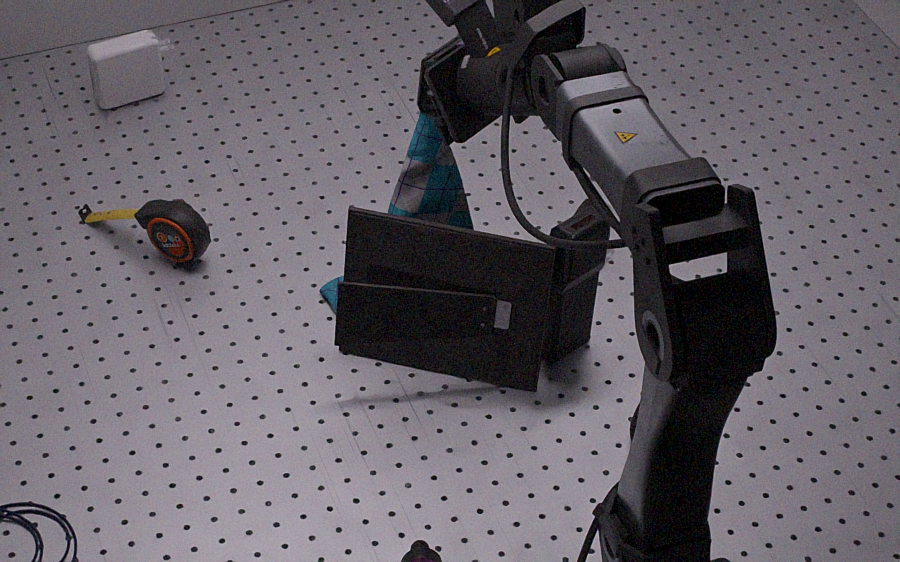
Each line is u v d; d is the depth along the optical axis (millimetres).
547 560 1428
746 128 1859
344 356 1597
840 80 1926
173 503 1465
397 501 1471
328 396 1559
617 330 1628
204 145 1821
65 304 1640
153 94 1874
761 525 1459
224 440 1518
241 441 1518
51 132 1832
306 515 1458
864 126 1865
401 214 1562
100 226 1723
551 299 1538
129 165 1794
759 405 1561
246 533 1447
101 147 1815
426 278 1535
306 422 1536
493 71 1353
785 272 1692
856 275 1691
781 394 1573
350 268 1550
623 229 1141
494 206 1757
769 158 1822
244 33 1971
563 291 1521
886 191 1786
